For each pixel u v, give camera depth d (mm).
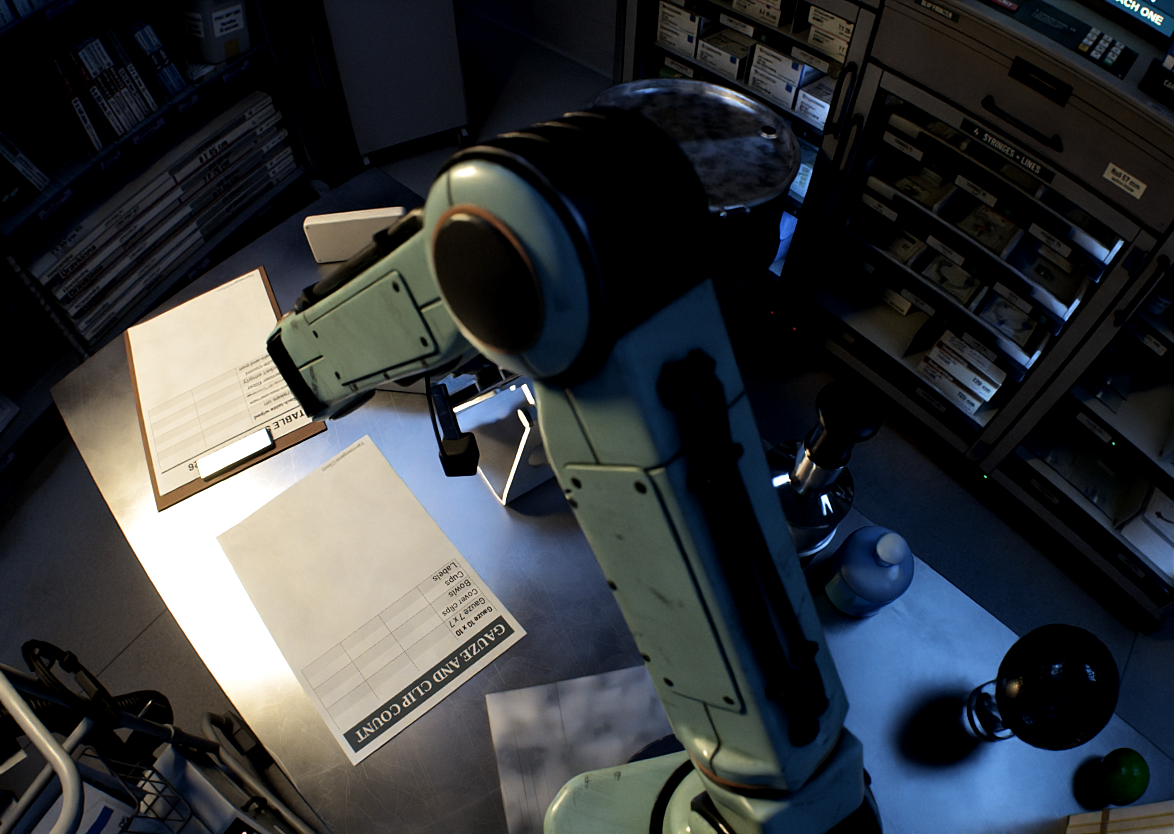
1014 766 565
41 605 1472
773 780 225
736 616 202
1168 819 397
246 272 920
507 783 558
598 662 637
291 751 578
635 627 238
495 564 691
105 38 1313
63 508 1630
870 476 1726
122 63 1387
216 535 698
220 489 730
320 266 923
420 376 465
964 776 564
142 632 1457
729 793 241
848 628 653
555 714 594
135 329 855
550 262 159
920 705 606
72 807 501
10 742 699
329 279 278
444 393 488
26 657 647
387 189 1016
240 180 1955
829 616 660
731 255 1309
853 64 1211
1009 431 1448
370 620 653
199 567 677
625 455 191
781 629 218
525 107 2629
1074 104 930
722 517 187
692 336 189
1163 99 776
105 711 697
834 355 1790
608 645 646
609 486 203
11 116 1600
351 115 2173
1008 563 1582
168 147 1748
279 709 600
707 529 193
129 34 1384
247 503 721
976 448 1555
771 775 224
